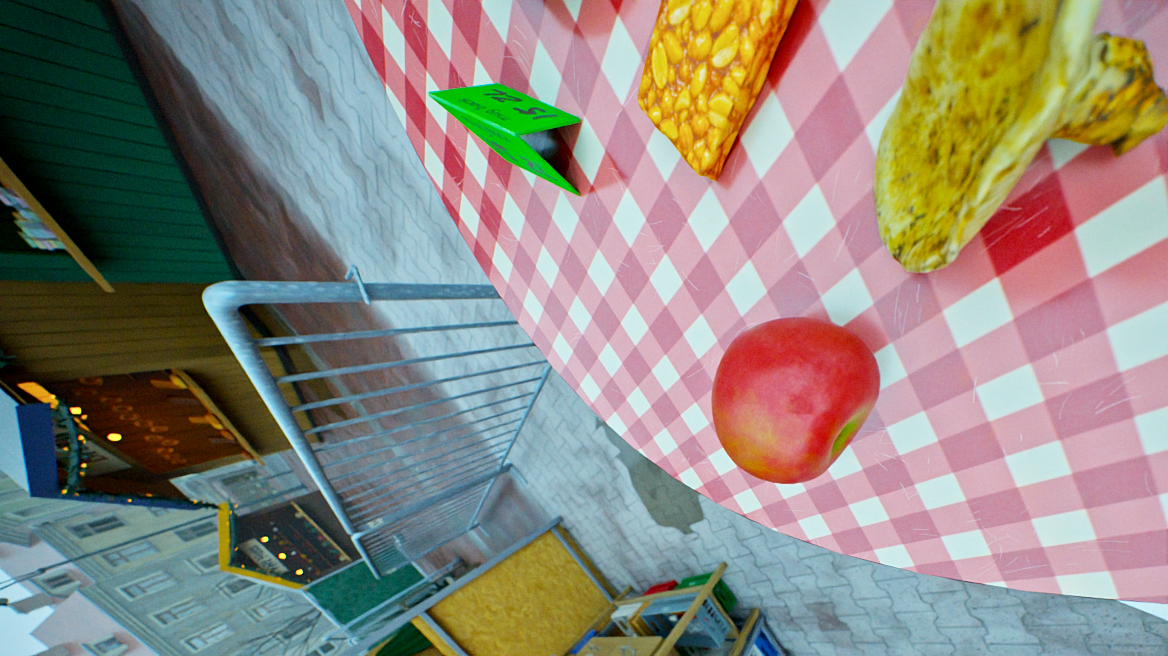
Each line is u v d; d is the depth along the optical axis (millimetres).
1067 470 127
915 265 106
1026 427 126
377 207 1812
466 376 1245
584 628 2580
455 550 5567
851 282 131
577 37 135
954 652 1380
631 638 1672
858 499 179
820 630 1754
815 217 126
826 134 113
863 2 95
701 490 239
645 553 2289
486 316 1822
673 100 119
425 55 173
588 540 2653
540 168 159
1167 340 99
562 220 182
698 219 147
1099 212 93
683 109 119
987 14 70
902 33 95
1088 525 132
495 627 2176
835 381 102
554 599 2490
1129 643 1022
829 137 113
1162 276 94
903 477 160
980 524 153
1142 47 73
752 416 113
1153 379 104
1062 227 98
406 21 169
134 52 2306
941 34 77
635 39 126
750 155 126
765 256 141
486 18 149
